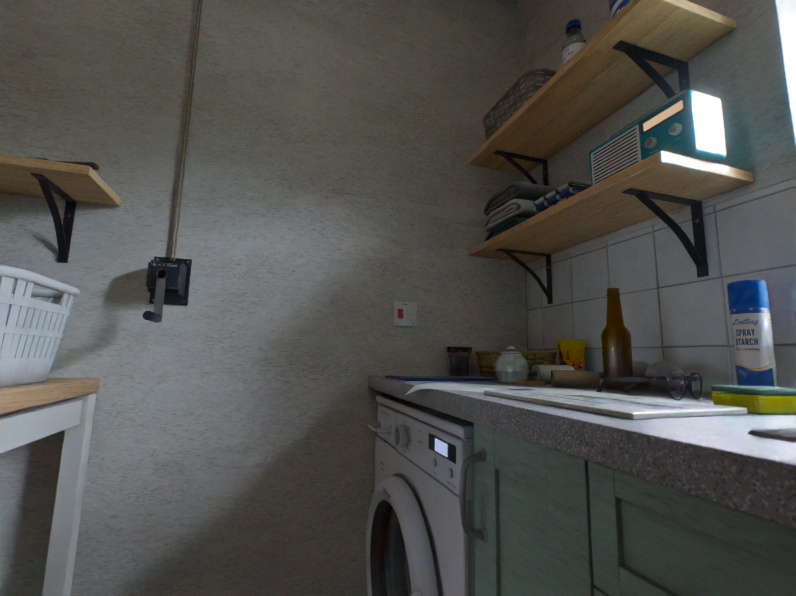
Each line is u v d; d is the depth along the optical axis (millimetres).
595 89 1080
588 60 976
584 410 491
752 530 304
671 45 925
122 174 1165
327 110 1390
